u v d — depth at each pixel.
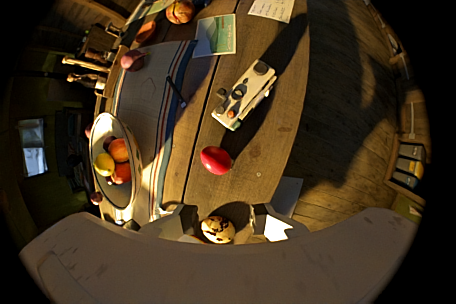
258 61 0.151
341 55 0.526
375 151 0.536
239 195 0.259
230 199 0.267
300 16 0.138
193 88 0.257
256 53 0.203
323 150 0.771
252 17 0.182
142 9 0.271
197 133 0.275
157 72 0.280
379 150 0.507
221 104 0.175
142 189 0.355
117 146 0.273
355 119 0.610
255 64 0.149
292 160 0.872
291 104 0.201
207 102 0.253
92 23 0.488
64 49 0.702
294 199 0.887
